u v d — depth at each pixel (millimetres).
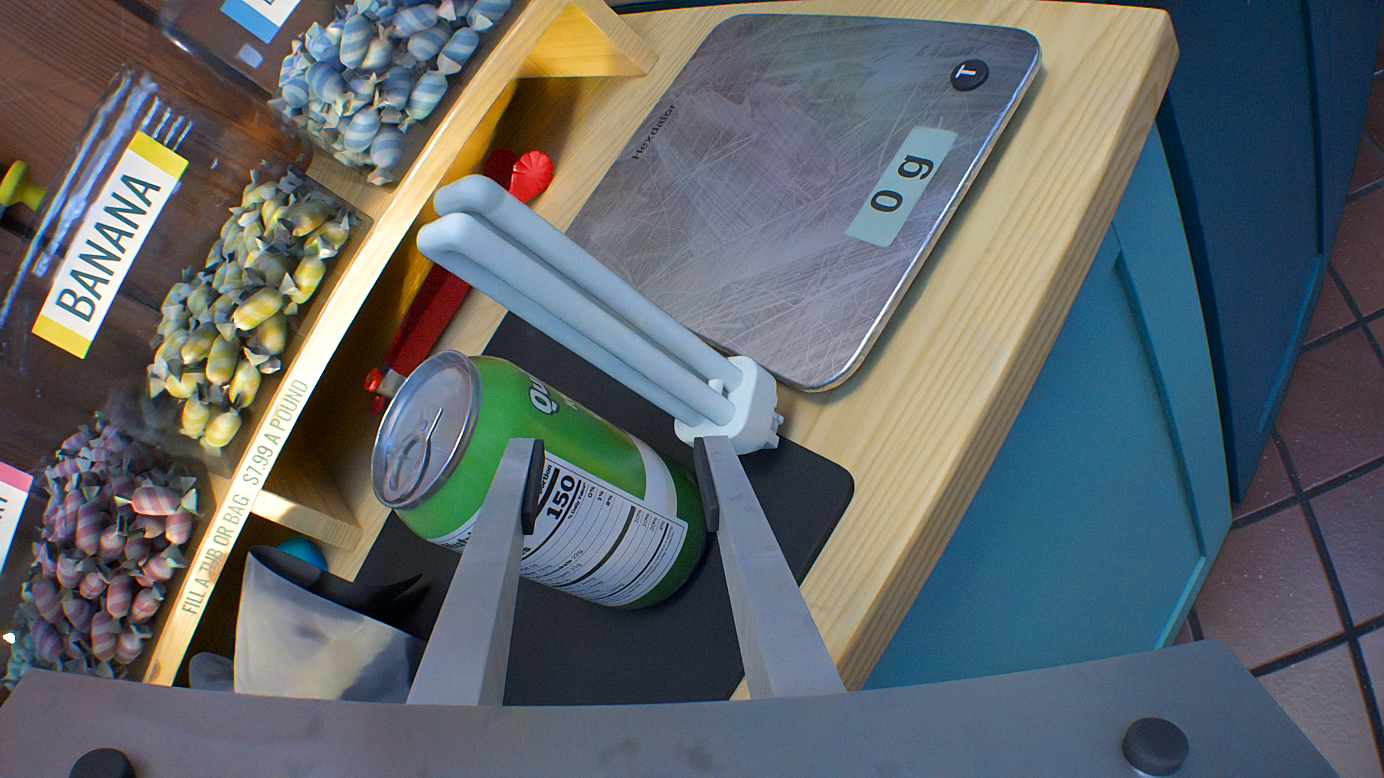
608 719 64
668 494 293
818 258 327
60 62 459
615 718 65
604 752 61
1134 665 70
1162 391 498
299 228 414
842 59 373
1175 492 629
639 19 570
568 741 62
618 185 444
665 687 300
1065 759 59
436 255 213
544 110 596
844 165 341
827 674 103
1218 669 68
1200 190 434
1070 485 443
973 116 307
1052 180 293
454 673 100
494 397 241
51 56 452
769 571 128
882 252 307
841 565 283
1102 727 62
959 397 282
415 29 417
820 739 63
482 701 98
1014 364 279
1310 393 935
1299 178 670
